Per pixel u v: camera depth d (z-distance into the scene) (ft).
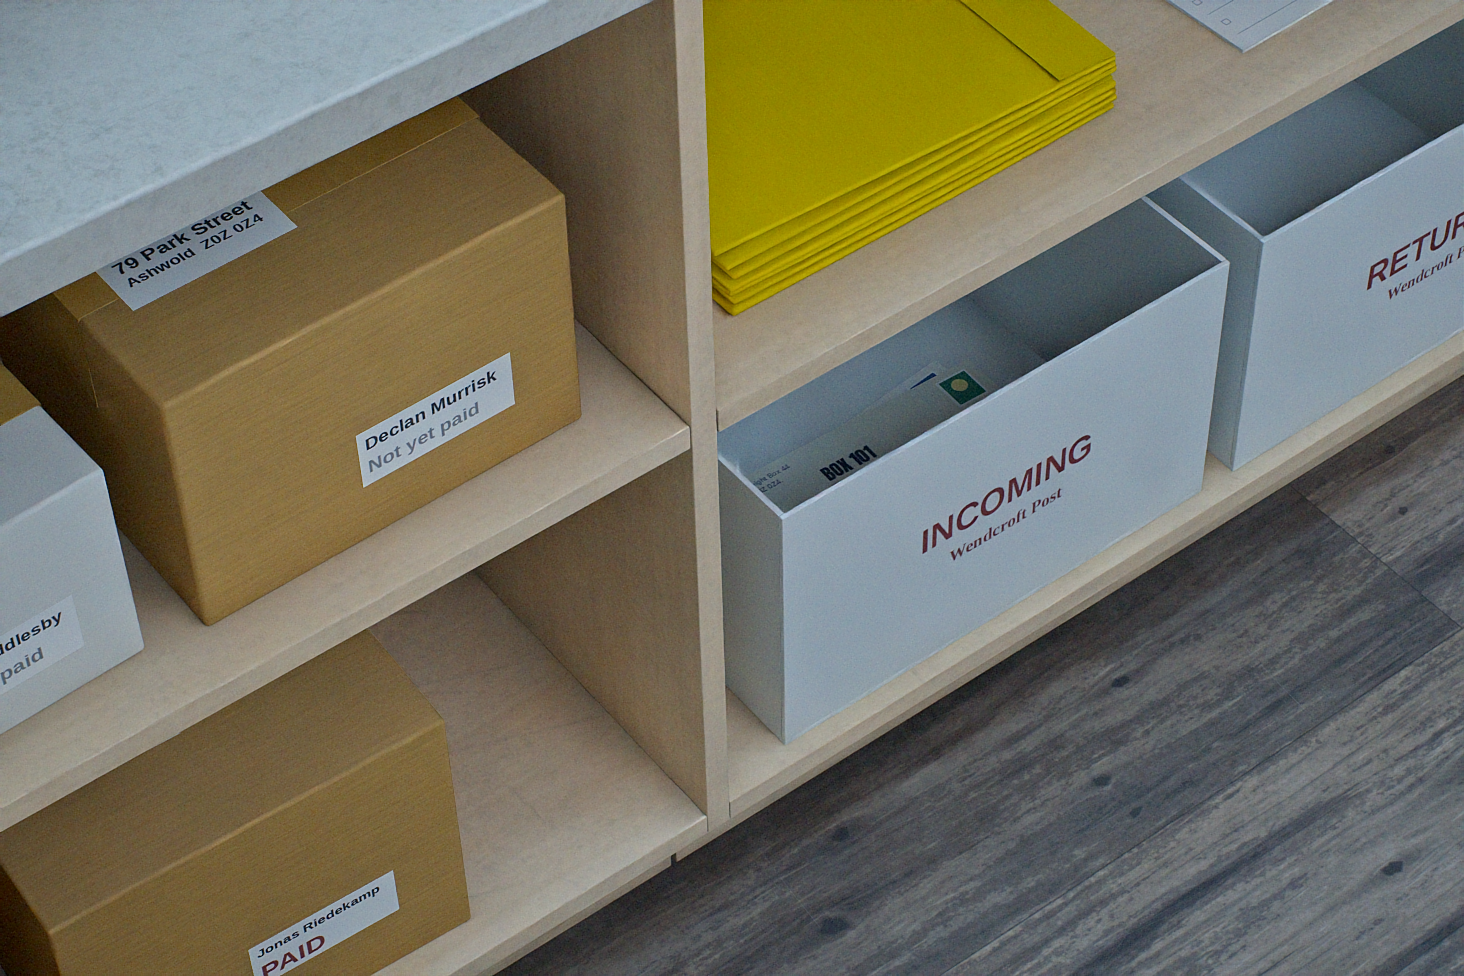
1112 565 7.339
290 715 6.240
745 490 6.555
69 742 5.523
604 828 6.859
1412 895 7.172
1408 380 7.723
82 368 5.541
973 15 6.570
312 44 4.828
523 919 6.703
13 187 4.622
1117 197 6.447
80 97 4.755
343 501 5.723
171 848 6.027
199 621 5.705
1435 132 8.281
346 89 4.756
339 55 4.809
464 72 4.875
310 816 6.156
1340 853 7.254
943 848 7.286
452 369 5.702
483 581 7.342
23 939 6.193
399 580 5.762
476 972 6.672
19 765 5.491
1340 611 7.741
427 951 6.652
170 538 5.603
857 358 7.789
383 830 6.325
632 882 7.205
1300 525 7.933
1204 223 7.153
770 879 7.236
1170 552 7.856
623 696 6.955
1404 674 7.605
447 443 5.814
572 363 5.909
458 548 5.811
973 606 7.150
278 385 5.436
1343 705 7.544
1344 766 7.422
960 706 7.565
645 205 5.731
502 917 6.707
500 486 5.913
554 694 7.112
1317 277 7.237
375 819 6.287
